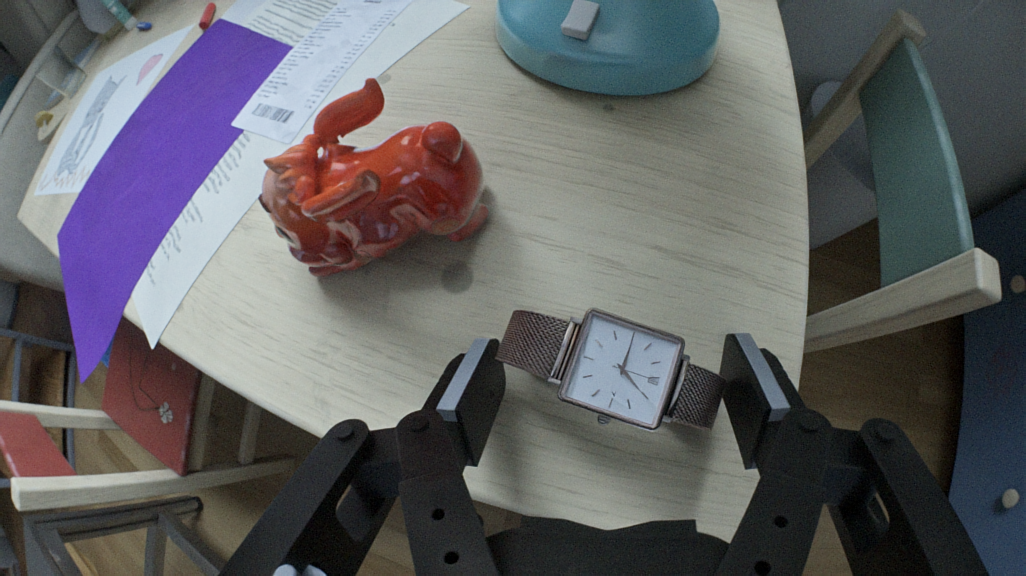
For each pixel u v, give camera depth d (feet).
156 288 0.526
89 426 1.119
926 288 0.523
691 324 0.443
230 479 1.475
